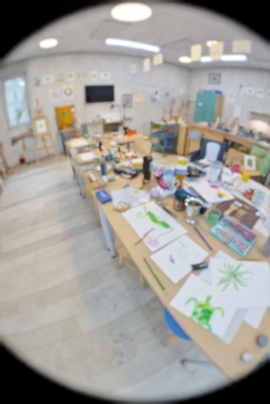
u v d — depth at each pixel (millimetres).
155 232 704
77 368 590
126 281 1207
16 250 1345
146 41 2529
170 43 2566
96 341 785
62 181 2664
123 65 3669
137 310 1004
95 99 3815
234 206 857
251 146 2290
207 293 460
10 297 911
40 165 3409
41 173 2994
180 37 2167
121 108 4473
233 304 413
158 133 3705
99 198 896
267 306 381
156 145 3962
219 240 664
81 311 960
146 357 713
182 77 4862
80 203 2107
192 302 438
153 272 532
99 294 1094
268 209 858
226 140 2928
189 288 482
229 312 392
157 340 816
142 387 523
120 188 1035
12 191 2369
